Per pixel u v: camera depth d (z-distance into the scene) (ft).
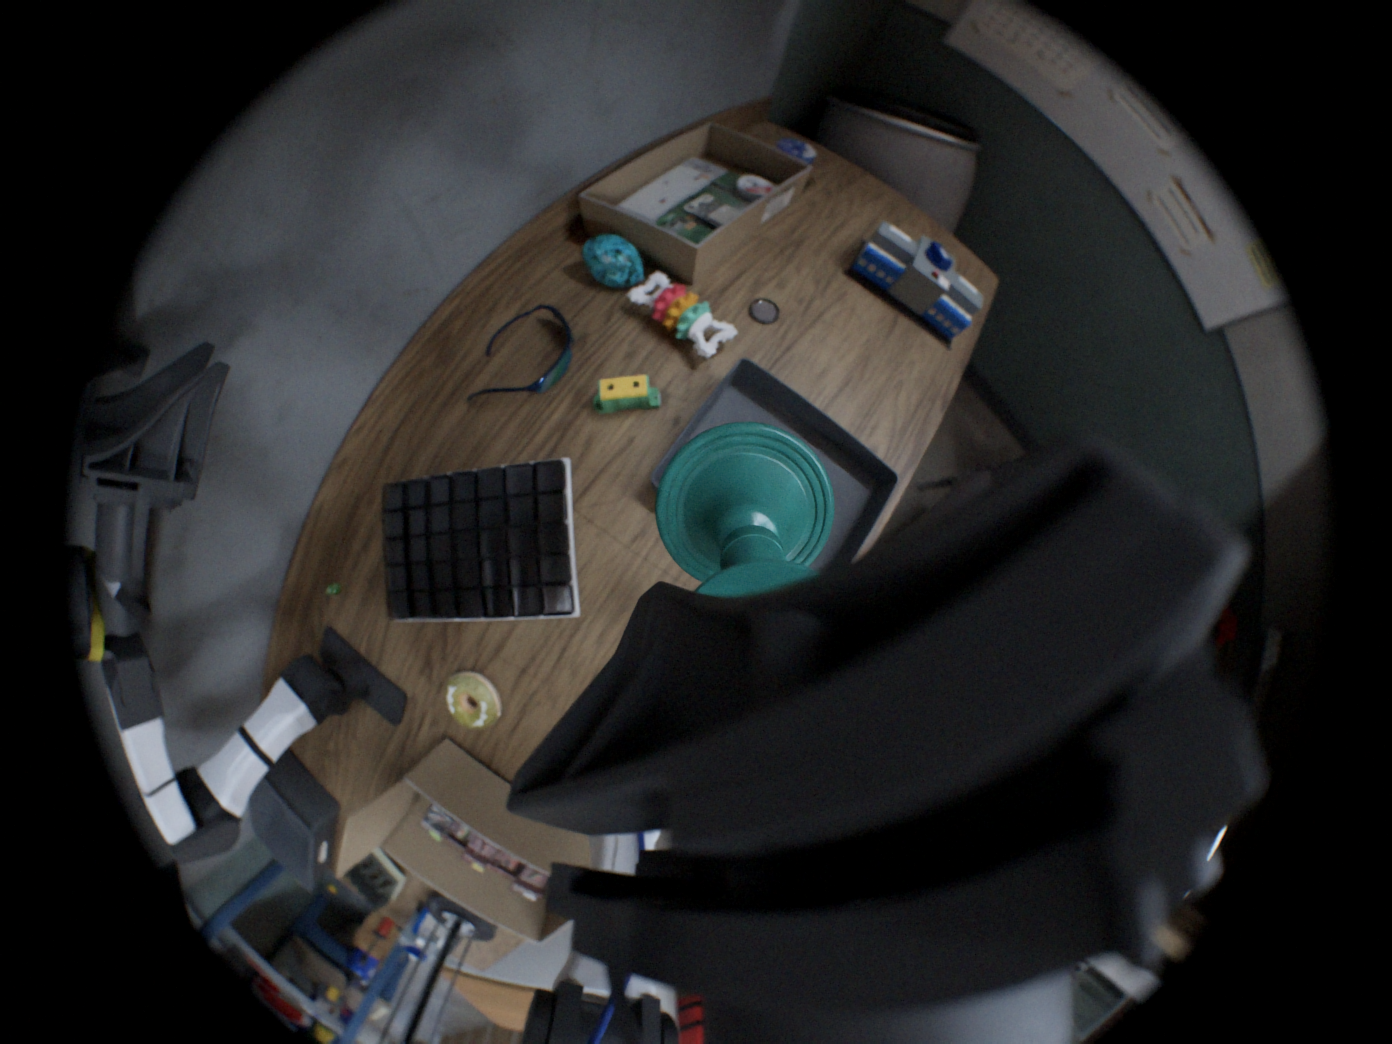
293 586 1.114
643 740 0.203
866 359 1.616
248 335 0.417
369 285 0.765
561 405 1.468
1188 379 1.432
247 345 0.433
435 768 1.153
